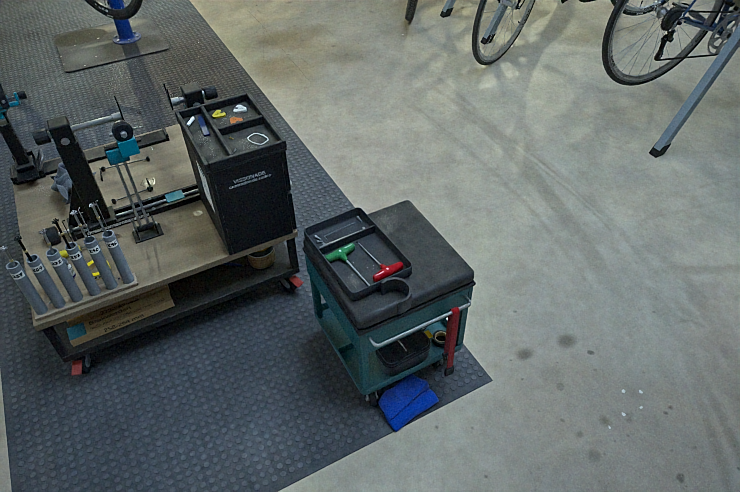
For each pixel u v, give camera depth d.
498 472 1.640
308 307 2.074
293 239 1.946
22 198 2.060
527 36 3.605
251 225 1.807
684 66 3.307
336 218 1.713
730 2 2.681
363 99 3.094
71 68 3.361
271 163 1.699
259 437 1.722
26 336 2.000
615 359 1.903
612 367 1.882
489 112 2.985
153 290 1.931
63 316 1.676
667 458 1.661
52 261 1.577
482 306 2.071
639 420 1.747
